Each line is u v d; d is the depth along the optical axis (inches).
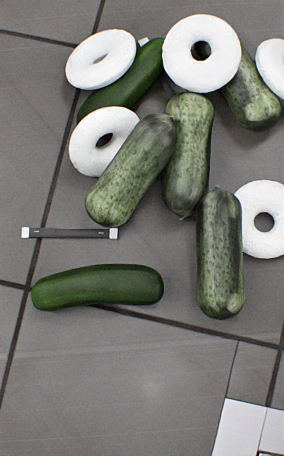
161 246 39.04
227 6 40.92
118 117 37.08
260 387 37.98
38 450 37.58
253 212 38.43
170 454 37.53
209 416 37.79
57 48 40.61
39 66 40.47
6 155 39.77
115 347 38.31
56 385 38.05
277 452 37.51
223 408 37.86
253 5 40.93
